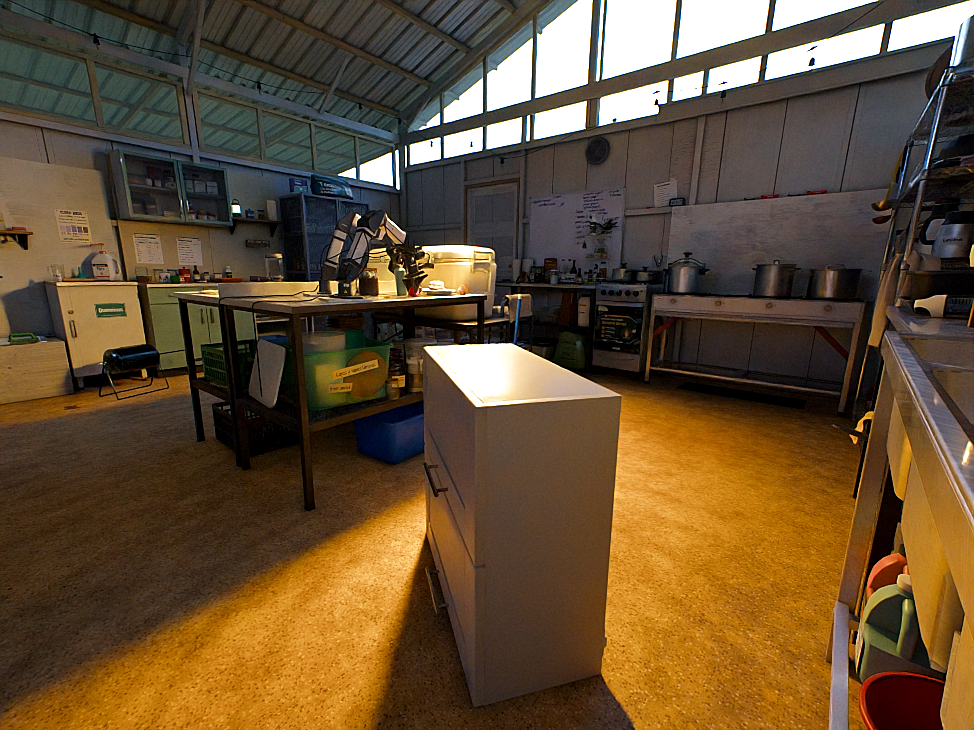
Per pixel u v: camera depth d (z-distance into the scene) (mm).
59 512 1933
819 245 3672
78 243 4002
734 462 2491
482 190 5810
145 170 4284
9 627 1329
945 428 414
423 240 6604
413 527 1829
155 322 4073
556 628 1106
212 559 1625
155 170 4116
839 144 3551
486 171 5697
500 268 5826
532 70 5085
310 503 1945
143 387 3906
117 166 3987
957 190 2501
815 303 3308
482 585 1017
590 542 1080
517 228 5475
